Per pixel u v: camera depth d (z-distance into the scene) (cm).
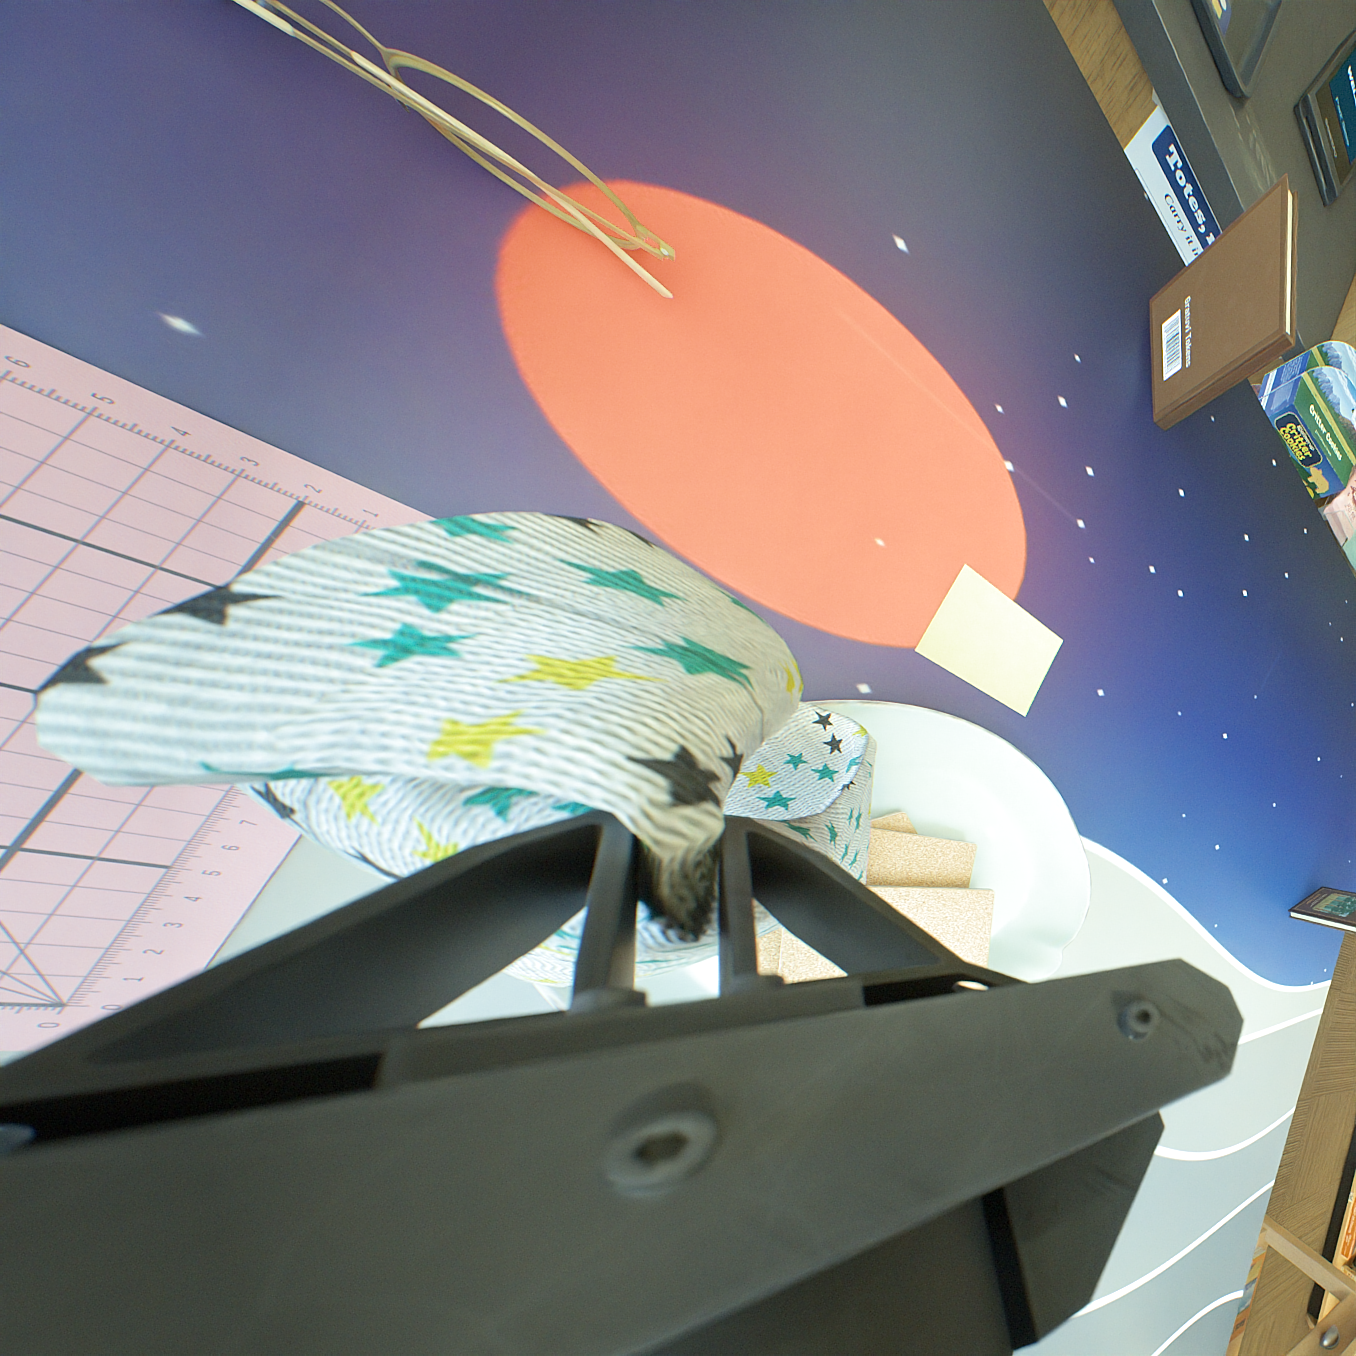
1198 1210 64.0
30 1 13.8
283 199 16.5
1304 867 73.0
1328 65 55.8
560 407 21.0
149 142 15.1
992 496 34.3
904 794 32.1
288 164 16.5
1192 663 50.6
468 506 19.7
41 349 14.3
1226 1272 71.3
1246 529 54.1
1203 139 48.4
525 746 6.2
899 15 27.4
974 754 33.8
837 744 25.3
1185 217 55.9
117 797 15.7
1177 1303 63.2
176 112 15.3
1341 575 70.2
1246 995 65.9
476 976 6.3
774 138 24.6
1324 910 69.4
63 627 14.9
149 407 15.4
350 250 17.4
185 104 15.3
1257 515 55.2
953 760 33.6
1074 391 37.7
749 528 25.7
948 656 33.4
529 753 6.2
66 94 14.2
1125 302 39.9
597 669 7.3
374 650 6.5
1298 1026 78.0
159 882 16.4
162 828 16.3
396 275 18.1
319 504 17.5
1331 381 61.3
